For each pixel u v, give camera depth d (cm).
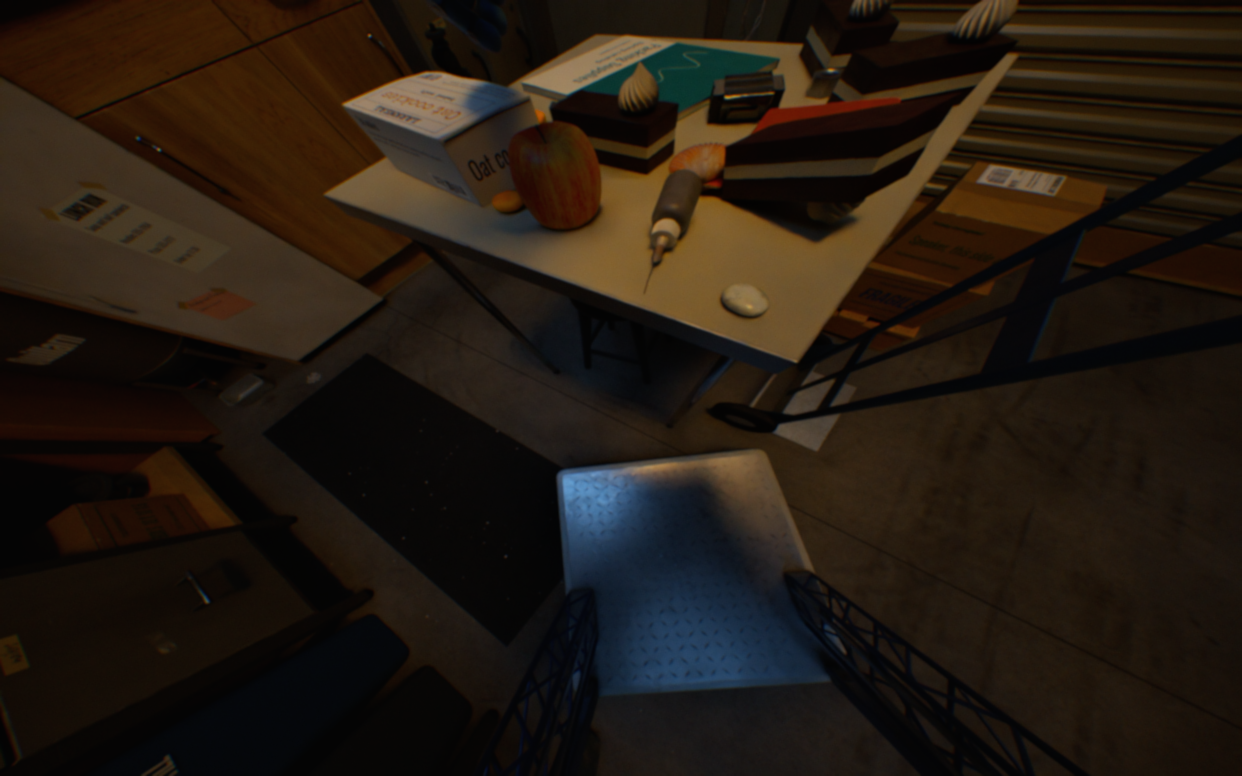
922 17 69.4
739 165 19.5
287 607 63.1
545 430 92.2
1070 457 73.6
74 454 81.2
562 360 102.8
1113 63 63.6
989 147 82.9
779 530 58.8
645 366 81.2
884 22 24.2
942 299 47.3
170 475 84.7
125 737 40.6
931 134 14.7
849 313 85.2
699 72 30.7
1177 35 57.8
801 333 16.9
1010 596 63.7
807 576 53.9
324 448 97.7
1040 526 68.3
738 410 69.7
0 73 49.6
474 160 22.5
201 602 55.1
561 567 75.2
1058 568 64.8
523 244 23.0
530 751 26.7
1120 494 69.3
